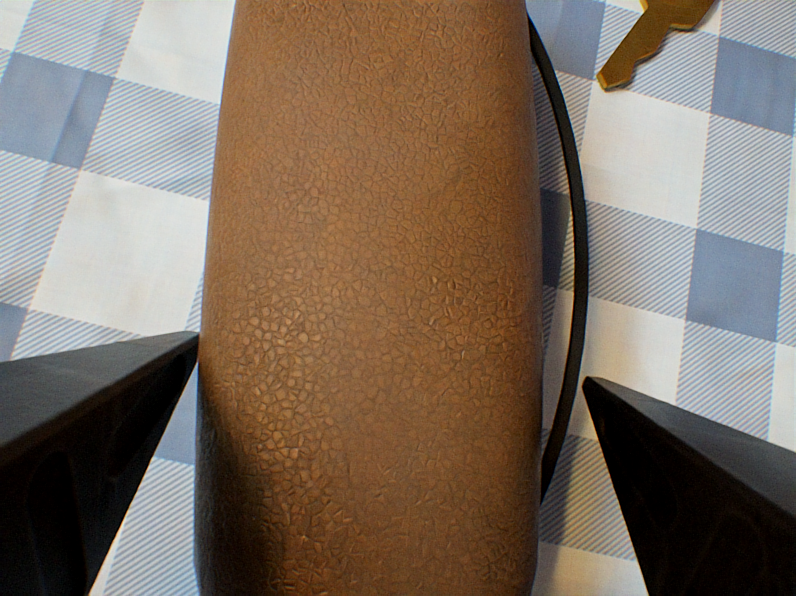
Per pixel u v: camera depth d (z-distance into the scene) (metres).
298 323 0.078
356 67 0.086
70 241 0.116
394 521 0.074
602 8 0.142
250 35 0.091
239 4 0.095
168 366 0.080
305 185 0.082
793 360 0.129
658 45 0.139
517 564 0.078
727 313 0.130
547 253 0.128
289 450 0.075
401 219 0.081
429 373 0.077
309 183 0.082
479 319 0.080
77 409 0.056
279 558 0.073
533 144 0.093
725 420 0.125
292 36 0.088
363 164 0.082
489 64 0.089
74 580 0.060
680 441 0.070
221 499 0.077
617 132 0.136
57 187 0.118
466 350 0.079
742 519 0.058
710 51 0.143
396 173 0.082
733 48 0.144
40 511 0.052
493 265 0.082
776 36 0.146
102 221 0.118
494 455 0.078
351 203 0.081
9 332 0.112
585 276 0.100
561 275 0.127
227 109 0.090
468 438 0.077
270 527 0.074
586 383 0.100
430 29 0.088
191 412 0.113
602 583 0.115
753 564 0.055
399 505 0.074
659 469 0.074
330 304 0.078
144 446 0.074
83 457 0.058
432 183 0.083
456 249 0.081
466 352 0.079
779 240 0.135
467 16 0.090
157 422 0.078
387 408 0.076
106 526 0.065
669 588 0.068
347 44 0.087
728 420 0.125
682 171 0.135
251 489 0.075
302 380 0.077
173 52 0.127
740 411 0.126
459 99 0.086
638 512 0.077
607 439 0.090
